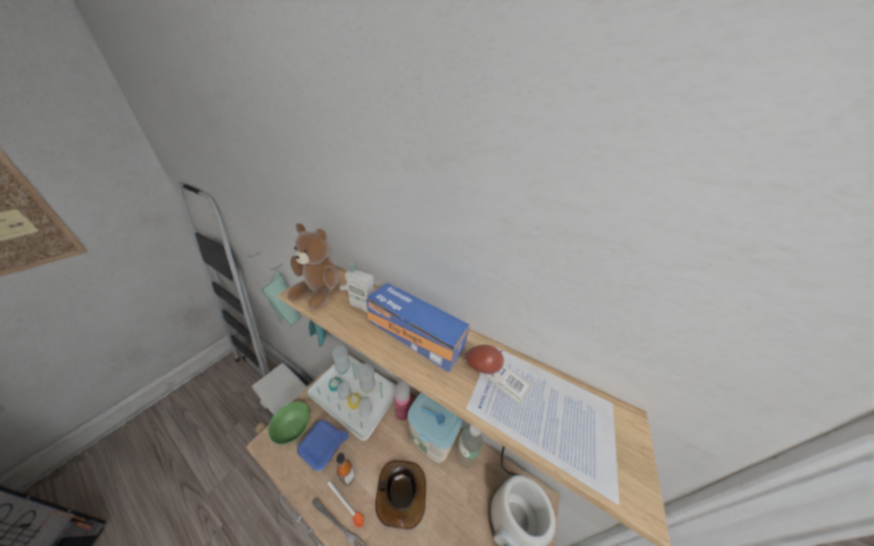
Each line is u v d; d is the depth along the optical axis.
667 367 0.401
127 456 1.447
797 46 0.218
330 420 0.860
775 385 0.335
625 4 0.259
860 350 0.279
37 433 1.304
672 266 0.337
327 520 0.655
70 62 1.048
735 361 0.348
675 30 0.249
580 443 0.407
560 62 0.306
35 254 1.118
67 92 1.064
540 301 0.472
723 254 0.305
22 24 0.940
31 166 1.048
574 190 0.359
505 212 0.430
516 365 0.526
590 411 0.450
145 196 1.364
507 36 0.322
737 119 0.253
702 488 0.465
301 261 0.604
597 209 0.355
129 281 1.418
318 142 0.605
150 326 1.566
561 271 0.424
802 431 0.342
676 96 0.268
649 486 0.363
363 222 0.650
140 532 1.198
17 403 1.216
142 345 1.563
